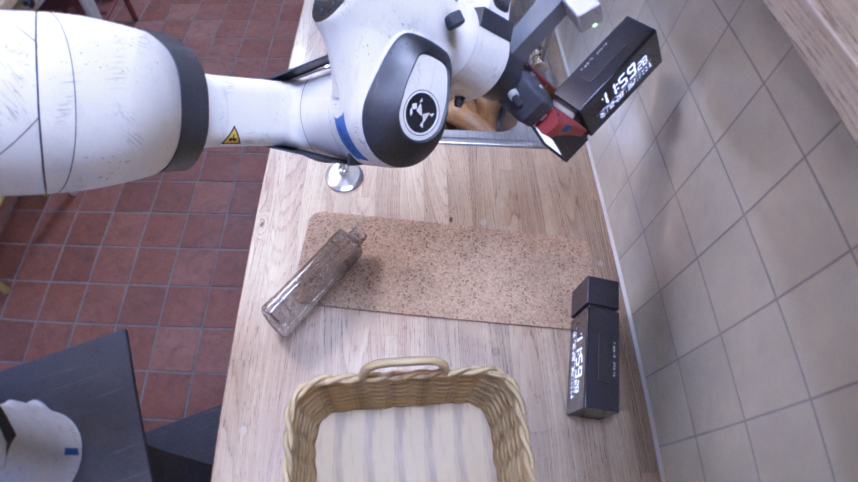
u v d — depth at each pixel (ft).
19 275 5.320
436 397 2.066
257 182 6.327
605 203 2.805
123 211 5.918
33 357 4.845
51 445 2.028
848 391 1.154
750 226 1.591
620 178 2.614
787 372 1.388
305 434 1.872
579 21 1.412
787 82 1.406
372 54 1.225
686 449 1.898
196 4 8.255
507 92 1.645
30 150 0.749
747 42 1.586
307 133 1.483
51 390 2.345
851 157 1.173
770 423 1.441
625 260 2.538
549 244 2.639
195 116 1.032
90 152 0.818
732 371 1.652
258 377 2.153
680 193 2.033
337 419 2.072
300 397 1.741
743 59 1.612
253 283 2.390
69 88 0.758
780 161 1.448
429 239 2.592
